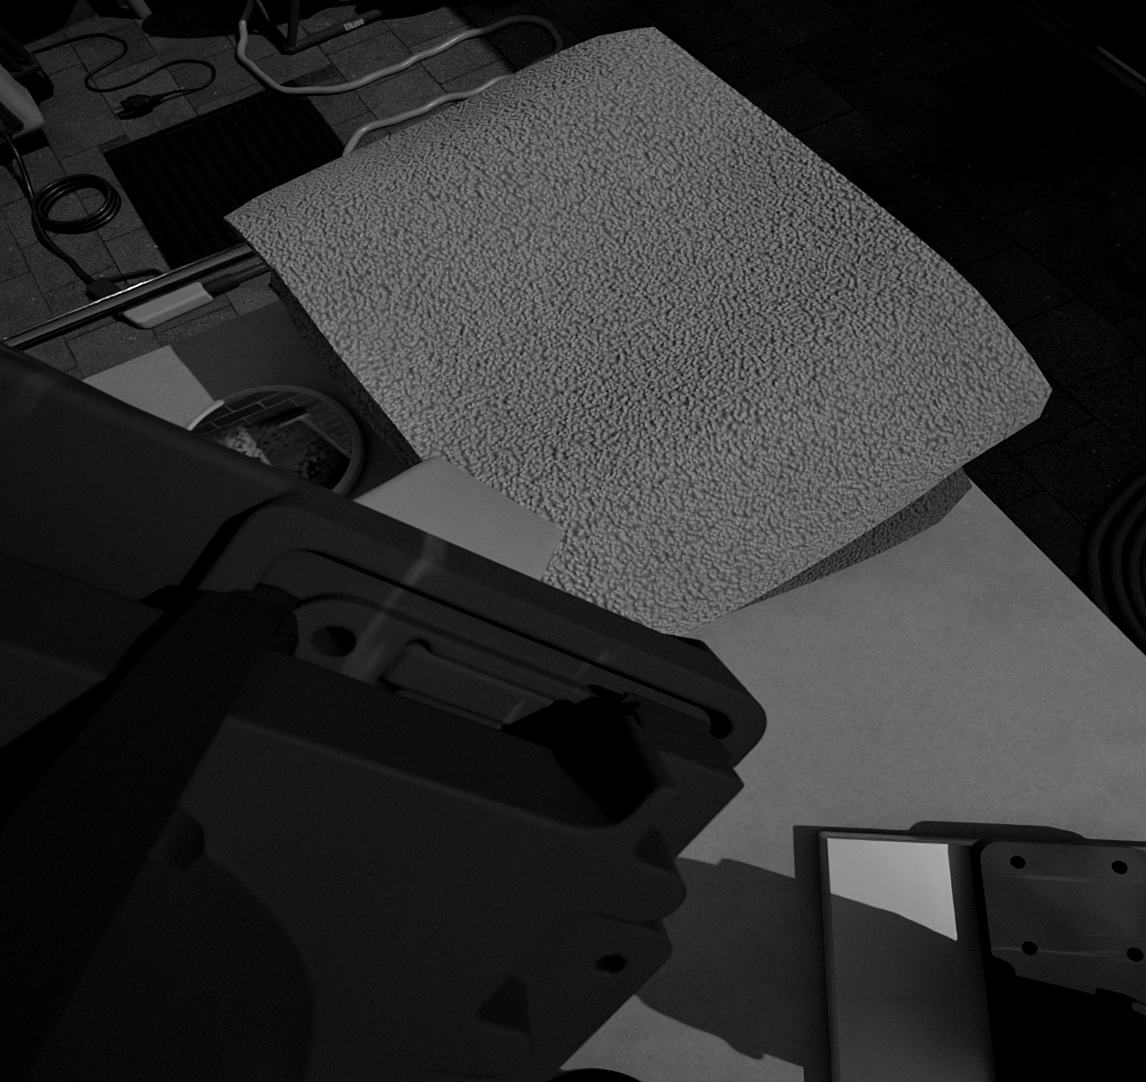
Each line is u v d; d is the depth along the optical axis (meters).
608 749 0.055
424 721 0.051
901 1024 0.305
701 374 0.289
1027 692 0.356
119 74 1.697
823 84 1.494
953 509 0.390
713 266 0.308
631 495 0.277
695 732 0.061
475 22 1.647
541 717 0.064
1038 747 0.347
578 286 0.311
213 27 1.721
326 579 0.059
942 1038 0.302
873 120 1.451
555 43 1.602
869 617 0.375
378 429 0.333
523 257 0.314
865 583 0.381
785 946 0.329
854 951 0.315
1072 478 1.172
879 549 0.370
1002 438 0.302
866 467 0.290
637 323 0.303
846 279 0.297
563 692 0.063
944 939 0.313
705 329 0.298
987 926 0.306
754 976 0.327
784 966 0.327
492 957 0.050
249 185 1.703
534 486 0.278
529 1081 0.063
